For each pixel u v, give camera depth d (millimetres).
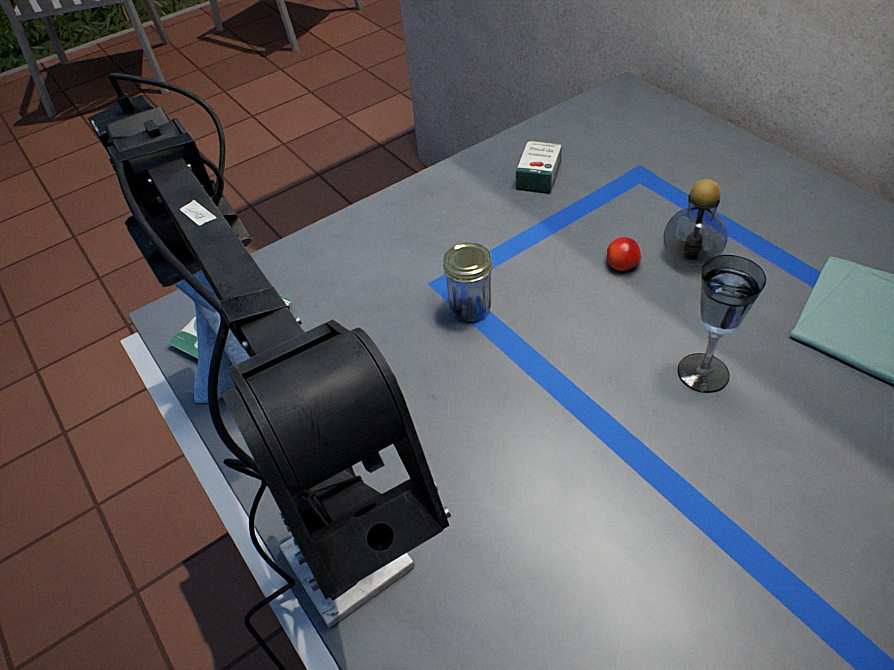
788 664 760
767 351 1048
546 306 1140
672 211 1276
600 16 1683
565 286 1168
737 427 964
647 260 1195
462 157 1434
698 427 968
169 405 1062
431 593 840
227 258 499
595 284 1166
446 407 1021
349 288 1201
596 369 1048
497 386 1040
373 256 1251
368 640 809
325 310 1170
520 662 781
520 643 795
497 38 2042
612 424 981
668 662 770
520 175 1323
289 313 444
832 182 1300
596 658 778
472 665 783
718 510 885
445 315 1143
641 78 1675
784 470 915
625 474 928
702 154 1385
